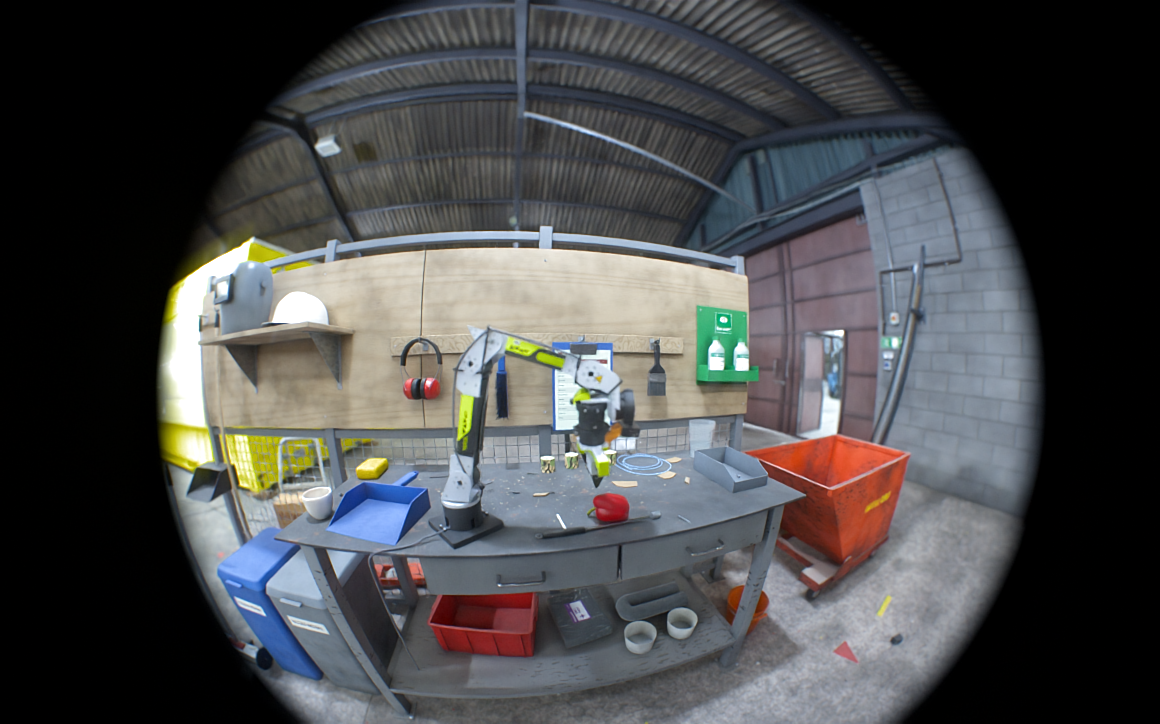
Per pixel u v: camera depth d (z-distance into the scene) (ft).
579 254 3.609
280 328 1.922
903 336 7.086
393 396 3.212
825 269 12.194
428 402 3.342
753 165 14.905
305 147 8.790
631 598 3.622
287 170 10.045
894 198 6.800
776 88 7.793
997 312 3.879
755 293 17.873
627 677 2.447
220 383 2.274
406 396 2.961
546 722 2.195
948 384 6.090
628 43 7.023
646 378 4.025
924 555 3.776
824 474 5.989
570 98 12.479
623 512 2.194
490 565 1.956
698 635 3.008
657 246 3.945
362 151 11.935
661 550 2.313
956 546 3.475
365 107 9.172
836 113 7.496
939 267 5.805
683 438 16.249
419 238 3.128
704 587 4.776
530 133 14.496
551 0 4.204
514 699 2.485
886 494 3.811
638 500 2.669
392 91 8.692
